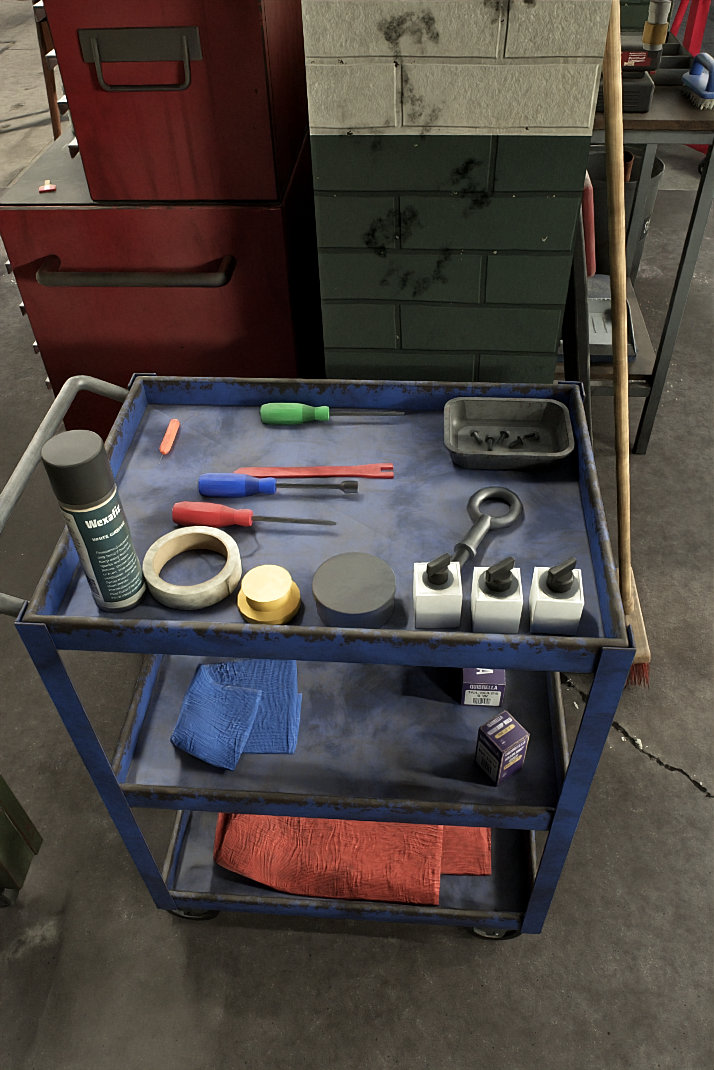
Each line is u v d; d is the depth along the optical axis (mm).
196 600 869
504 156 982
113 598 864
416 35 899
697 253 1883
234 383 1115
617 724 1685
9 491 933
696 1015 1299
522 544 936
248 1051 1281
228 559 895
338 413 1098
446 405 1070
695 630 1852
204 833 1402
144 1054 1281
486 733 1048
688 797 1566
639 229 2428
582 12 872
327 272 1104
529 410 1079
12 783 1624
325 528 963
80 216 1240
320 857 1362
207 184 1203
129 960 1382
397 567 916
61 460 746
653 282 2993
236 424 1111
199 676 1189
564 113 944
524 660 805
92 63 1098
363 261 1089
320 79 937
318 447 1071
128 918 1432
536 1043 1279
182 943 1401
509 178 1000
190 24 1057
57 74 5083
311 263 1523
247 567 922
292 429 1100
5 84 4970
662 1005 1312
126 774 1110
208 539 930
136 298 1331
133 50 1078
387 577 855
